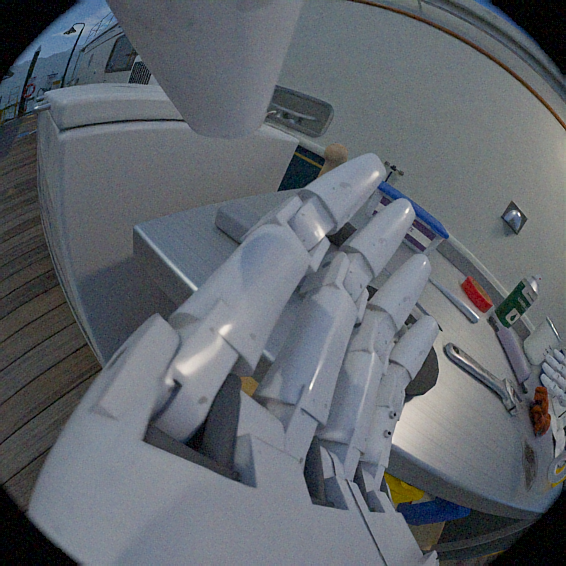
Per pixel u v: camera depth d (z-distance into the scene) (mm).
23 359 523
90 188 232
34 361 561
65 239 241
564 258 482
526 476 93
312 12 597
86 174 213
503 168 568
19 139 1593
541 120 321
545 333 318
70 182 197
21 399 410
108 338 446
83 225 256
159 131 268
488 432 144
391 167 820
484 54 327
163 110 253
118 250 349
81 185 216
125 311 457
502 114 456
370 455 50
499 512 72
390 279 75
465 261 499
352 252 66
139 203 331
